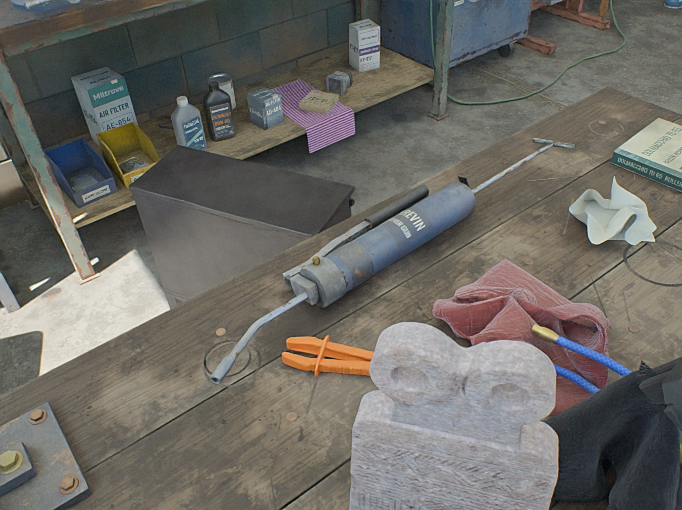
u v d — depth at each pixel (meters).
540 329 0.716
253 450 0.684
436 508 0.531
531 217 0.973
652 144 1.072
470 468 0.477
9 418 0.731
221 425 0.710
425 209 0.906
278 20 2.892
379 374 0.430
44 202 2.216
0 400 0.752
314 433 0.696
